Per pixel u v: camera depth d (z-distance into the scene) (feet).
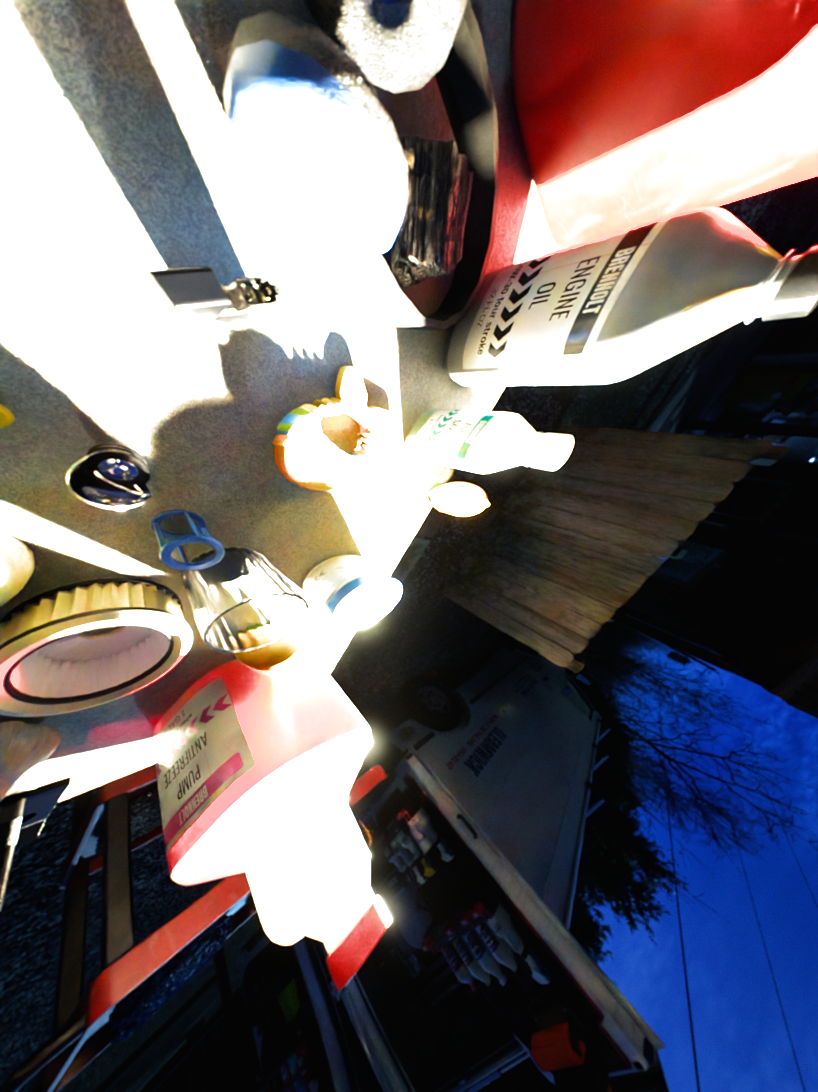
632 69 0.506
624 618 11.362
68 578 0.589
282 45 0.297
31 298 0.388
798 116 0.500
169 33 0.346
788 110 0.497
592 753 10.940
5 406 0.423
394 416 0.840
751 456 4.247
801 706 8.029
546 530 5.872
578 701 37.612
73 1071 1.652
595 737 12.038
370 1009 6.066
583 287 0.591
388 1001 6.218
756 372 19.865
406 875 5.038
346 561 1.021
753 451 4.244
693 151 0.580
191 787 0.740
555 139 0.626
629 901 21.621
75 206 0.371
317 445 0.697
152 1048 25.664
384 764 6.843
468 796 6.878
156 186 0.399
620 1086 3.144
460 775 7.355
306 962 6.505
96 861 2.411
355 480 0.917
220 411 0.591
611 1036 3.164
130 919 1.560
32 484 0.484
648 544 4.797
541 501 6.045
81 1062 1.681
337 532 0.998
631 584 4.841
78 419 0.475
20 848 3.649
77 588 0.594
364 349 0.703
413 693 9.804
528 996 3.763
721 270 0.480
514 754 8.804
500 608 6.159
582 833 7.578
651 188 0.659
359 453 0.814
